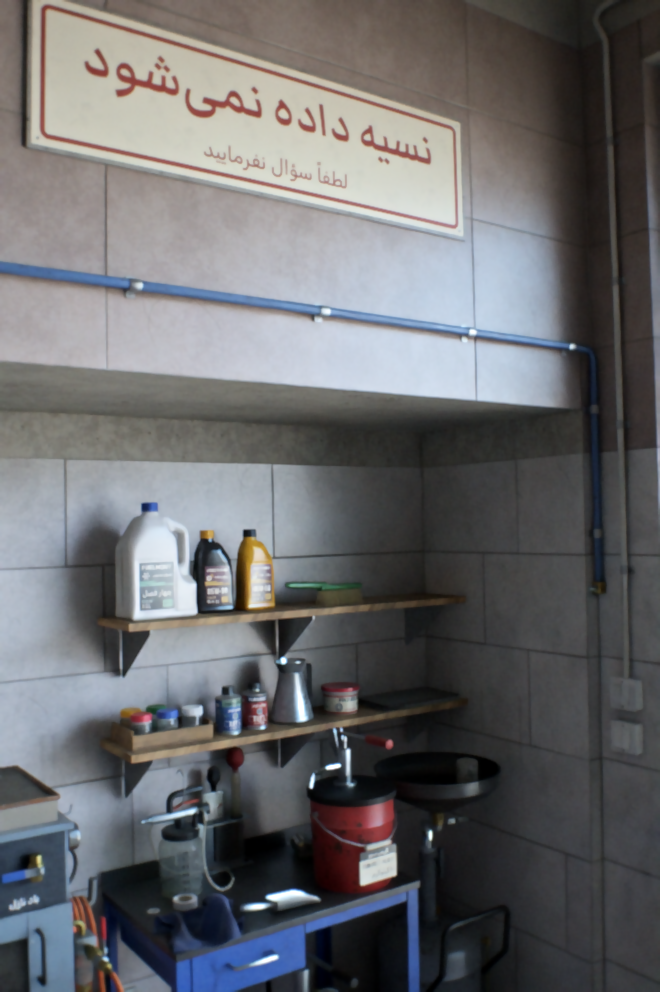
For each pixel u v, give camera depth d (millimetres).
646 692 2459
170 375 1862
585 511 2576
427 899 2750
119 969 2466
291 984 2779
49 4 1725
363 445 3009
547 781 2682
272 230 2009
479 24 2406
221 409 2428
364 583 2993
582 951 2566
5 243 1673
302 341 2046
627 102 2505
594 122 2600
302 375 2042
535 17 2536
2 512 2336
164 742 2361
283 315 2019
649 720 2451
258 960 2151
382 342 2177
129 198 1818
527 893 2742
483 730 2903
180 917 2198
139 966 2500
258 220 1989
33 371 1777
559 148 2570
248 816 2639
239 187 1956
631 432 2503
